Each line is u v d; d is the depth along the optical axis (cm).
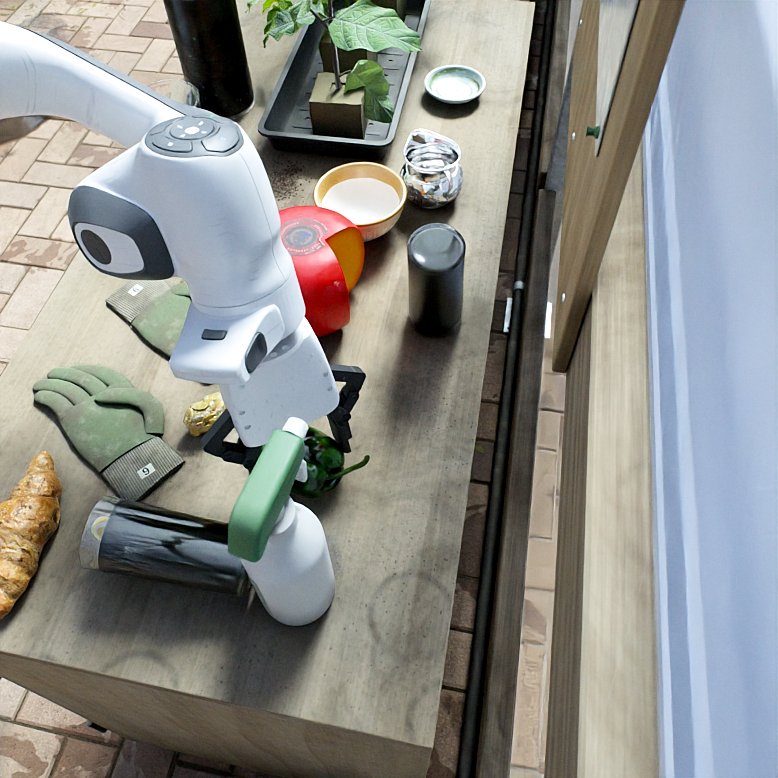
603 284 52.5
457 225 98.0
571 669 39.6
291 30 98.1
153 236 54.5
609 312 50.9
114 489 75.2
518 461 116.9
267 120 106.5
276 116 109.5
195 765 134.4
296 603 61.2
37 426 80.5
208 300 56.7
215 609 67.9
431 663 64.5
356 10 95.3
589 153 55.6
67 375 83.3
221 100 110.4
